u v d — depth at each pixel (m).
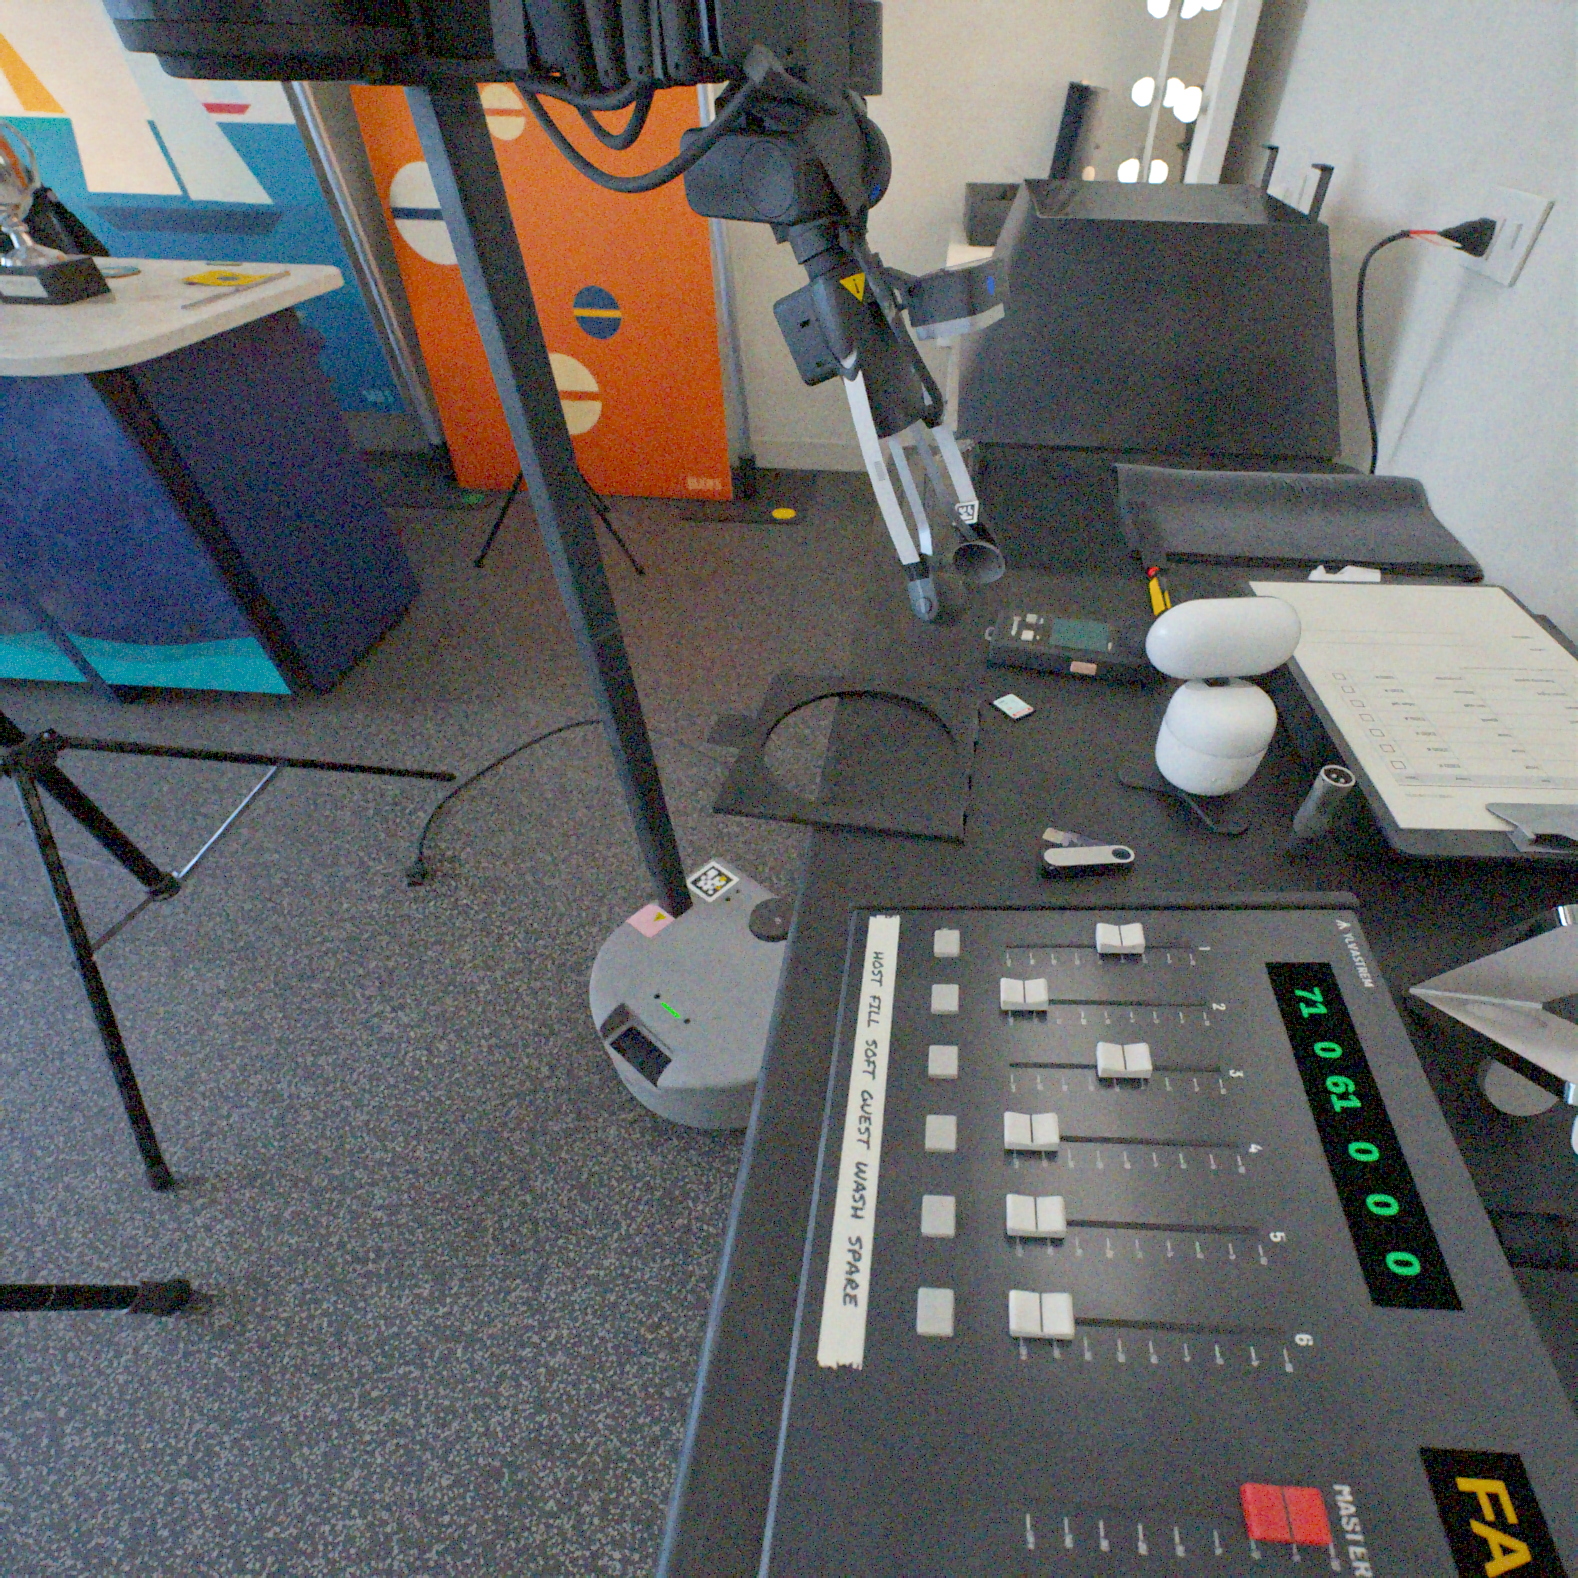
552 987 1.276
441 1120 1.117
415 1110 1.126
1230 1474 0.259
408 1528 0.811
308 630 1.723
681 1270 0.986
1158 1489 0.258
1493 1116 0.399
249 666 1.669
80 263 1.444
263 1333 0.931
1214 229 0.948
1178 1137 0.338
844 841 0.530
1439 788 0.496
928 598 0.544
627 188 0.410
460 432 2.551
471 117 0.554
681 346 2.365
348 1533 0.808
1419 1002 0.430
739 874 1.252
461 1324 0.940
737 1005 1.080
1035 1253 0.311
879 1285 0.308
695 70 0.361
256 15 0.382
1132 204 1.228
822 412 2.708
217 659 1.662
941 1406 0.279
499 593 2.172
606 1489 0.836
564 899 1.406
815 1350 0.294
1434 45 0.964
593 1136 1.104
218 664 1.671
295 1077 1.159
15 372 1.220
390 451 2.892
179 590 1.545
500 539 2.404
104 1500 0.823
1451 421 0.883
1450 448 0.882
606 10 0.364
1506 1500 0.248
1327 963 0.392
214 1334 0.929
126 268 1.628
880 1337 0.295
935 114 2.143
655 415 2.481
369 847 1.488
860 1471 0.268
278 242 2.223
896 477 0.975
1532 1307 0.339
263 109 2.020
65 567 1.526
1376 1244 0.302
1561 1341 0.330
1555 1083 0.330
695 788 1.620
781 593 2.197
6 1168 1.060
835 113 0.393
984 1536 0.253
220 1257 0.987
